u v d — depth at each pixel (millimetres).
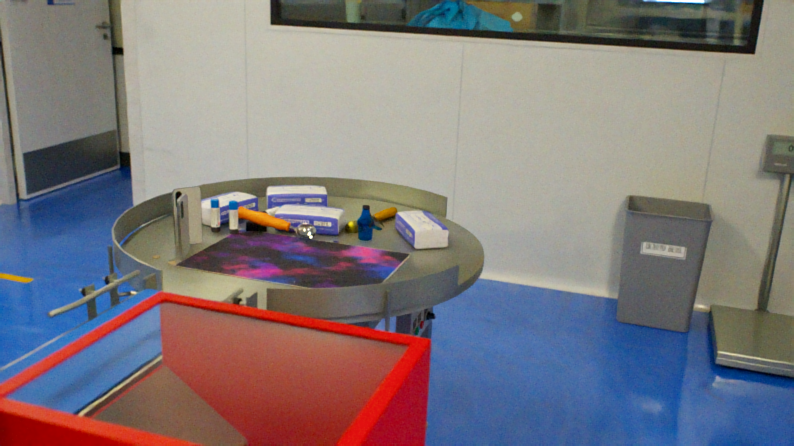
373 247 2166
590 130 3569
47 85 4947
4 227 4359
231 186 2567
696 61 3350
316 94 3947
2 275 3674
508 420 2622
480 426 2579
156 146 4334
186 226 2031
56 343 1396
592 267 3741
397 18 7275
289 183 2648
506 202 3787
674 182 3515
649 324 3397
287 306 1694
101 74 5443
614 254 3690
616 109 3508
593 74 3498
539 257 3811
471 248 2192
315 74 3919
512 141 3696
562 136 3616
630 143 3529
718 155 3425
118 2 5510
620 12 6638
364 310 1733
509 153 3717
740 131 3371
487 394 2784
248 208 2380
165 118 4266
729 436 2582
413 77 3763
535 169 3698
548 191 3707
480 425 2585
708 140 3421
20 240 4162
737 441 2555
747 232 3475
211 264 1980
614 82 3479
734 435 2589
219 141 4199
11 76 4661
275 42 3940
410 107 3809
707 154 3438
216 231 2239
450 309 3505
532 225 3778
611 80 3481
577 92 3541
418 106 3795
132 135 4360
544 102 3600
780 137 3236
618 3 6624
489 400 2744
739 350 3032
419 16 3940
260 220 2216
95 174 5511
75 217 4589
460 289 1933
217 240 2169
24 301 3400
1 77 4588
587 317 3481
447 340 3196
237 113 4118
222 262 1997
